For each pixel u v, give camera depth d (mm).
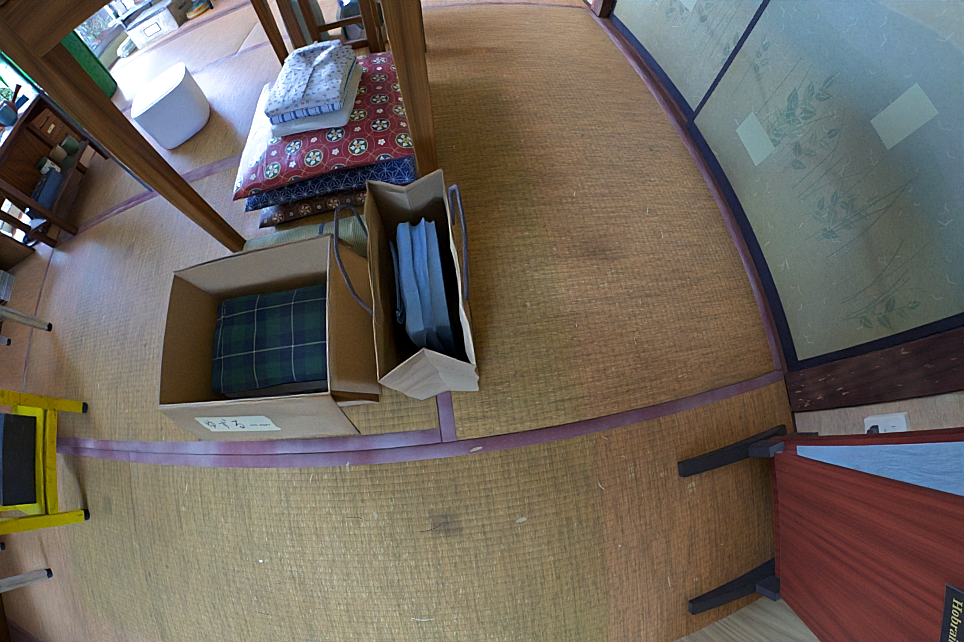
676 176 778
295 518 544
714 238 724
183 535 513
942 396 226
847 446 326
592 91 874
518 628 489
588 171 770
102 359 623
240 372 485
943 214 203
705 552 519
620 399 615
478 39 960
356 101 613
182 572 486
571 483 571
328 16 1068
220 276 486
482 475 577
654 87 902
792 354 609
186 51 1107
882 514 179
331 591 504
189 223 739
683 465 556
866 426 375
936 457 168
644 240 715
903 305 309
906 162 246
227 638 447
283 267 508
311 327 505
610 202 743
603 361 636
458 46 943
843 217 416
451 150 784
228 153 810
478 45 945
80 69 178
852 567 208
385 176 640
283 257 478
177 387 425
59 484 504
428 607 502
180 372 437
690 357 637
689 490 559
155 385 609
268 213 685
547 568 526
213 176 786
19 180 542
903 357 305
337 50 544
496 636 484
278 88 537
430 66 902
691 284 685
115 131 270
